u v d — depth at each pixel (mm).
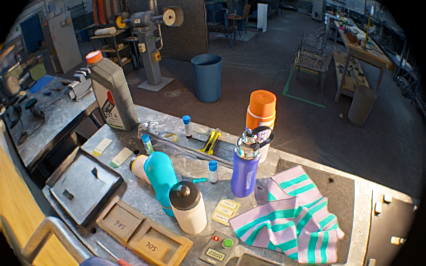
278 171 657
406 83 2437
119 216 549
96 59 645
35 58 2134
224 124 2128
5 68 2137
